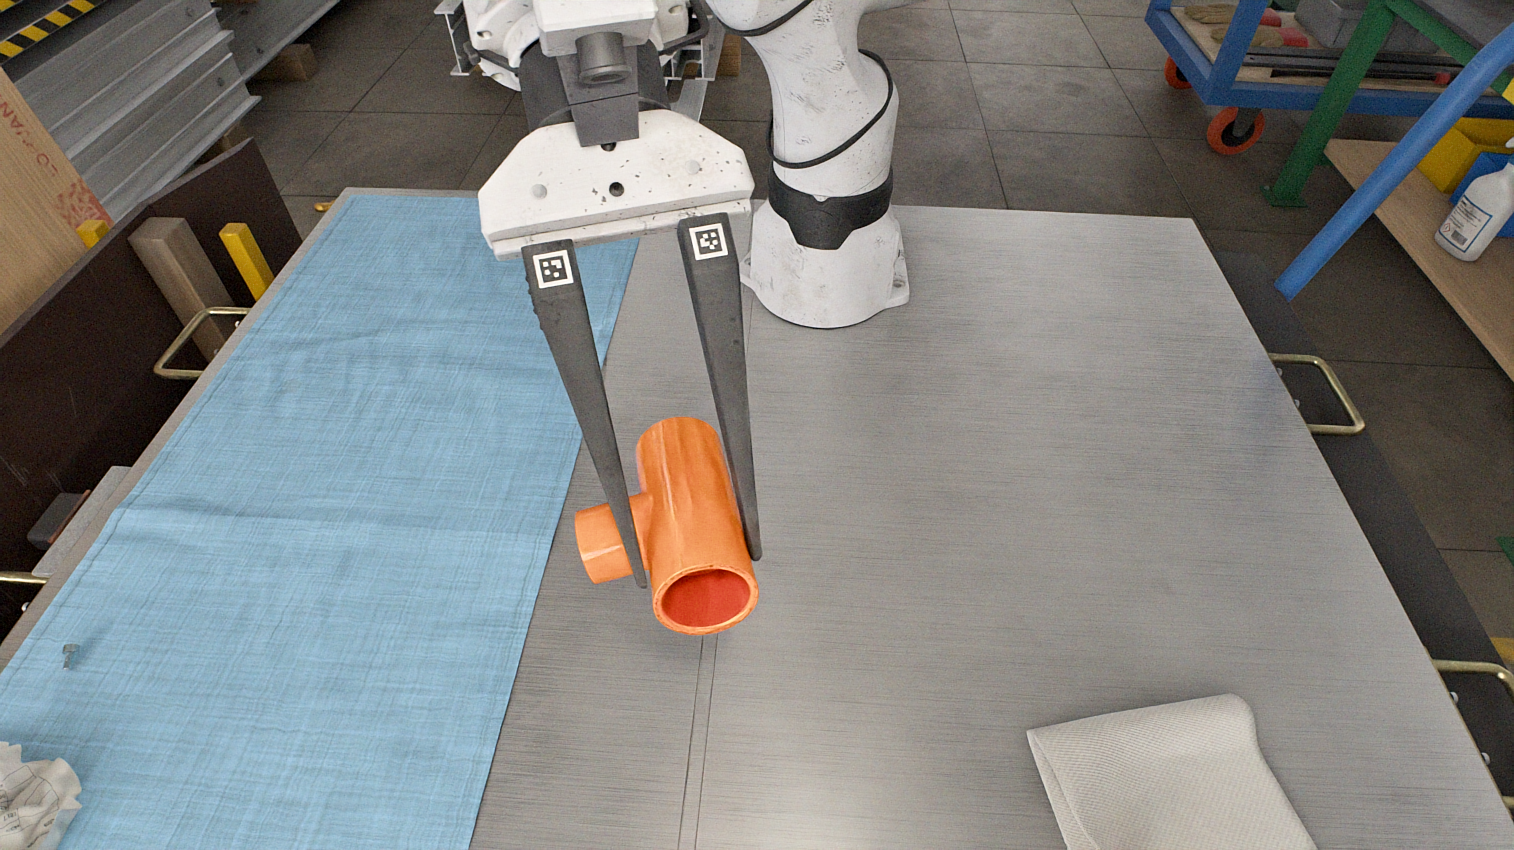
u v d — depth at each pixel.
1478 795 0.497
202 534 0.635
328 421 0.720
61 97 1.727
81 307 0.806
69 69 1.742
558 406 0.732
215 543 0.629
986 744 0.524
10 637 0.573
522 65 0.304
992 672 0.558
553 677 0.556
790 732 0.530
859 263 0.774
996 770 0.512
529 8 0.290
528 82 0.303
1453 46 1.547
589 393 0.304
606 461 0.304
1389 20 1.774
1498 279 1.627
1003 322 0.816
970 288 0.854
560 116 0.297
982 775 0.510
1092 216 0.951
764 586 0.606
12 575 0.617
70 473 0.803
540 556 0.622
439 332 0.802
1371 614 0.587
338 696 0.544
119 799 0.495
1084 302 0.839
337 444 0.701
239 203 0.989
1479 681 0.573
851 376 0.762
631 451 0.697
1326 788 0.502
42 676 0.551
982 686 0.551
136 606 0.590
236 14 2.418
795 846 0.482
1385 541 0.658
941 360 0.777
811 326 0.808
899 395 0.744
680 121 0.308
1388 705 0.539
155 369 0.780
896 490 0.668
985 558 0.622
